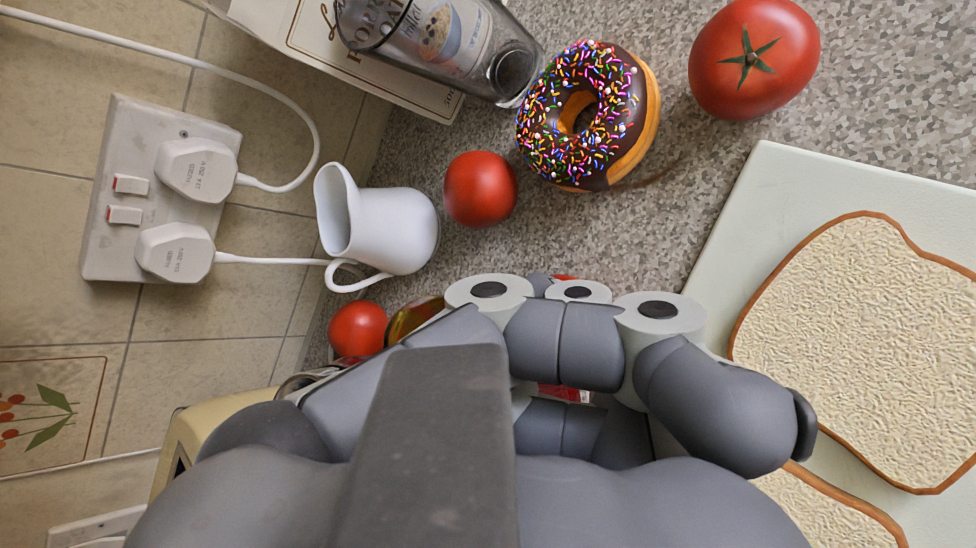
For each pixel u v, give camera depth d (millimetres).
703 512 65
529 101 346
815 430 81
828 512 240
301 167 481
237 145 401
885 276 232
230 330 513
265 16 309
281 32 318
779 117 284
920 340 223
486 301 117
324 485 61
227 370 533
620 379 108
